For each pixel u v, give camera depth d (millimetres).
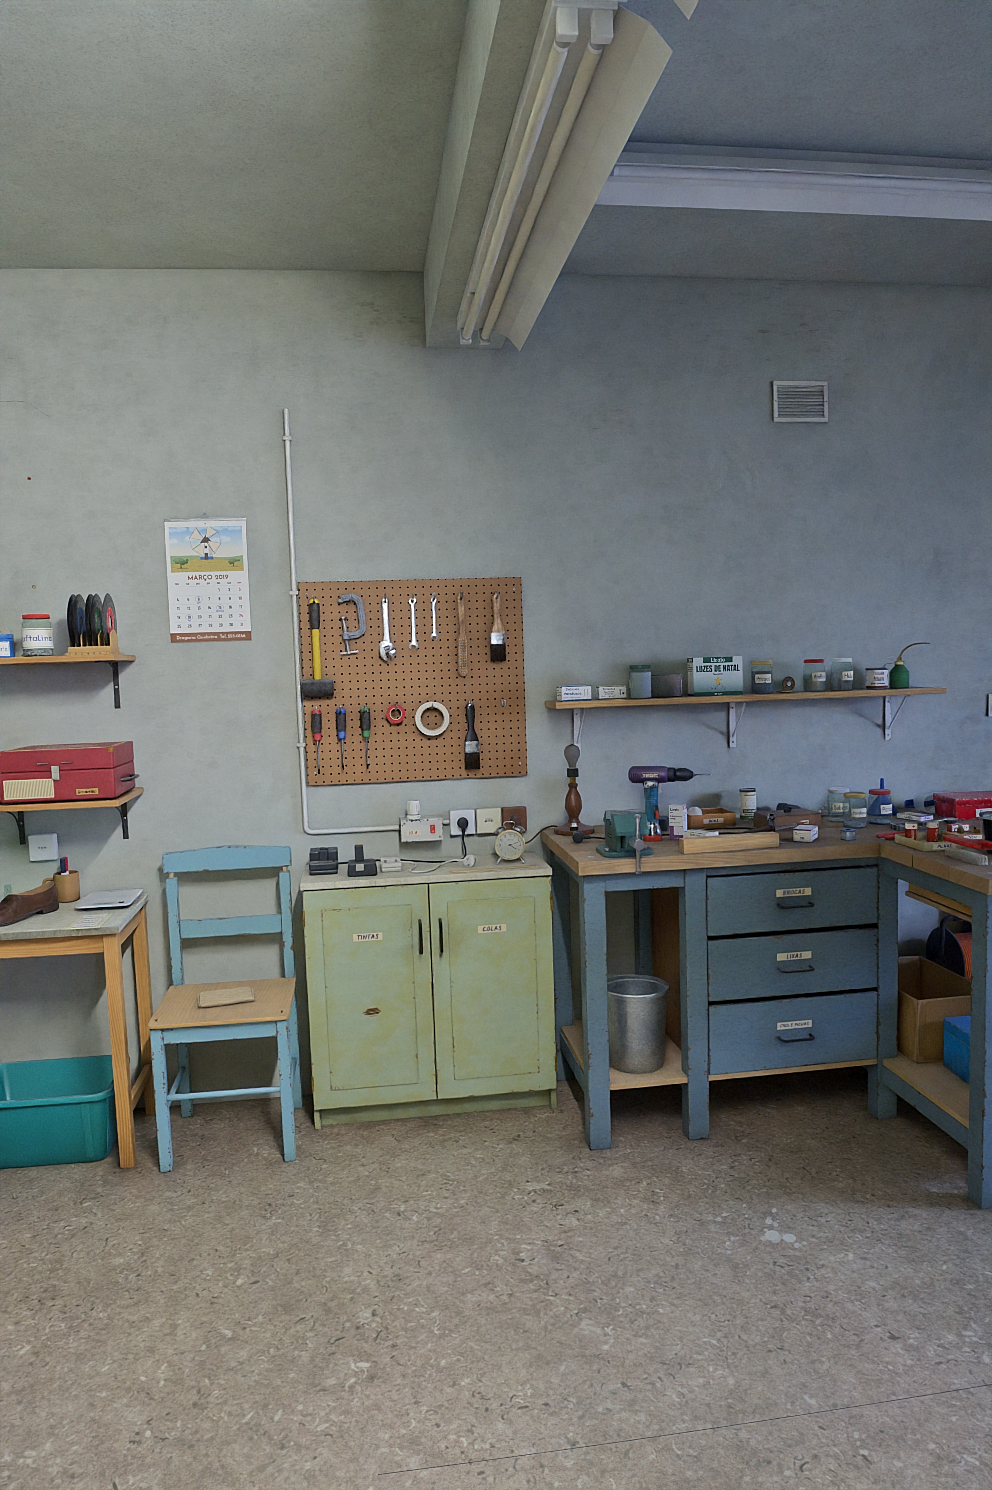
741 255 3217
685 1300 2238
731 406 3444
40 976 3273
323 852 3221
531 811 3454
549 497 3383
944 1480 1701
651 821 3136
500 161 2070
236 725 3299
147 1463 1805
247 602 3270
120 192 2642
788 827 3126
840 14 1989
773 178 2549
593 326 3360
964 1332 2084
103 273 3139
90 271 3133
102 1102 2960
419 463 3316
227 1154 3005
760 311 3433
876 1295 2224
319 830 3343
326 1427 1887
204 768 3295
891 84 2246
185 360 3192
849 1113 3132
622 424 3398
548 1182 2784
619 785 3490
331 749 3325
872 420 3516
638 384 3395
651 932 3466
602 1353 2072
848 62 2157
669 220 2943
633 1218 2585
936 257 3265
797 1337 2096
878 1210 2572
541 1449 1816
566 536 3400
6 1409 1948
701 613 3484
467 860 3235
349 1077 3130
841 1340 2080
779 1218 2556
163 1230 2594
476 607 3355
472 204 2263
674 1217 2582
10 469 3145
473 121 1926
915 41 2083
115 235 2902
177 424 3204
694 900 2942
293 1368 2055
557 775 3457
